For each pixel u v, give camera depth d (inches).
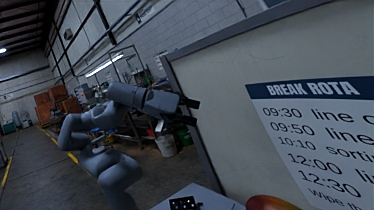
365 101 17.85
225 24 146.55
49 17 662.84
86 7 382.11
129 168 29.50
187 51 35.10
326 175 21.67
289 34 20.74
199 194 34.14
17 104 837.21
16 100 841.05
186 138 119.01
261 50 23.69
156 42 231.09
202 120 36.01
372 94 17.44
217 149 34.10
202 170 87.39
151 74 256.36
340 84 18.66
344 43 17.75
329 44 18.48
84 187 117.37
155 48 235.54
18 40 787.28
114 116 28.98
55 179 146.88
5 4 537.44
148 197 83.97
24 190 143.44
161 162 112.13
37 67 894.75
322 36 18.69
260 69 24.37
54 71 840.76
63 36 577.34
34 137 428.37
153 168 108.90
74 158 184.90
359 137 18.83
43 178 157.42
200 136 37.36
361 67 17.44
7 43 775.25
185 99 26.25
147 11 229.93
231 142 31.07
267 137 25.69
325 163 21.39
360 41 17.07
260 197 21.42
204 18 162.97
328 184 21.80
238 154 30.37
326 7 18.00
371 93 17.46
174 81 40.11
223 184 34.66
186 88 38.11
